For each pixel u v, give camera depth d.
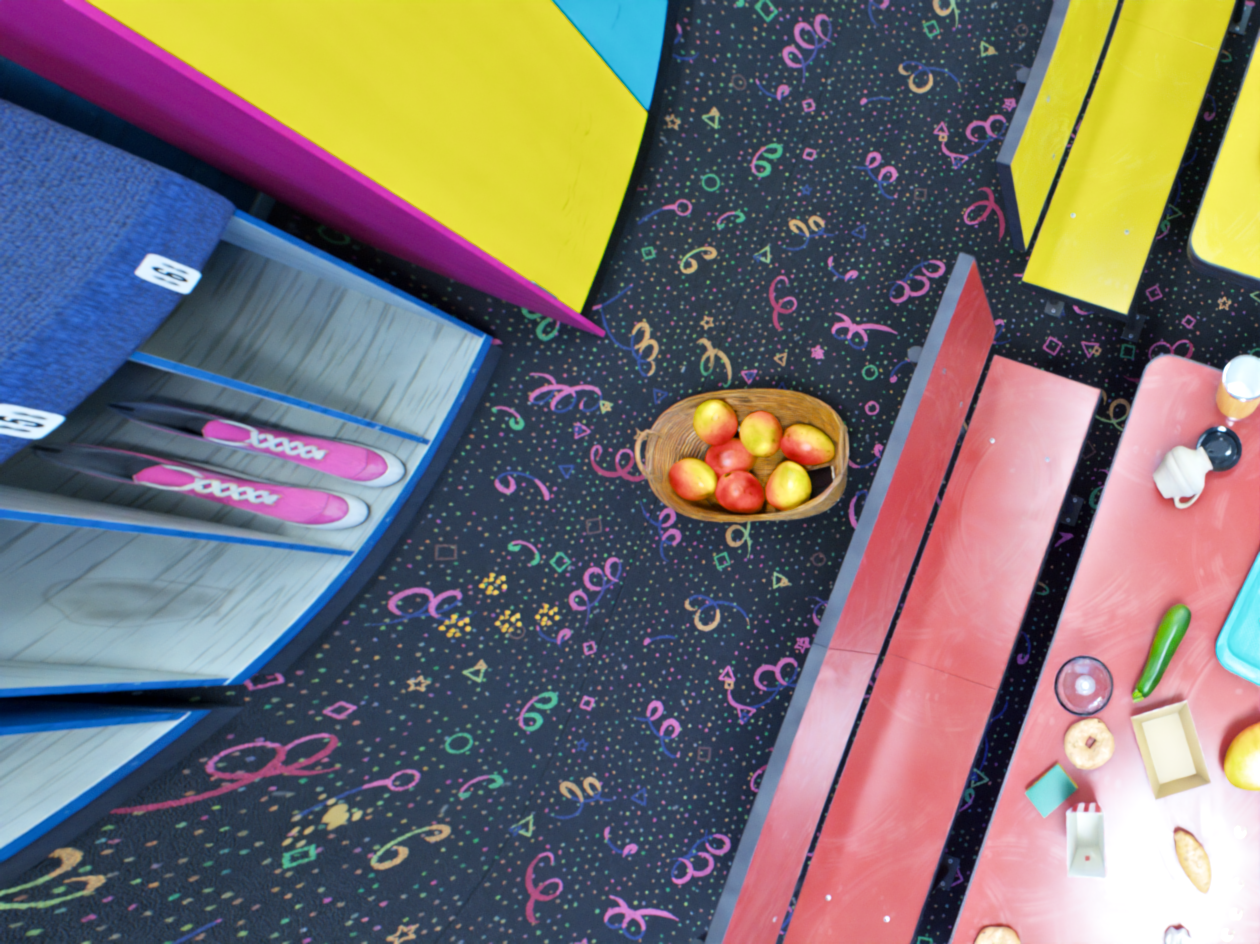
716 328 2.187
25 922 2.029
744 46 2.281
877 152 2.249
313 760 2.055
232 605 2.009
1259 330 2.186
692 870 2.018
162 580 2.015
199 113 1.758
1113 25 2.295
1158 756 1.323
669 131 2.253
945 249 2.214
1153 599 1.354
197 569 2.018
